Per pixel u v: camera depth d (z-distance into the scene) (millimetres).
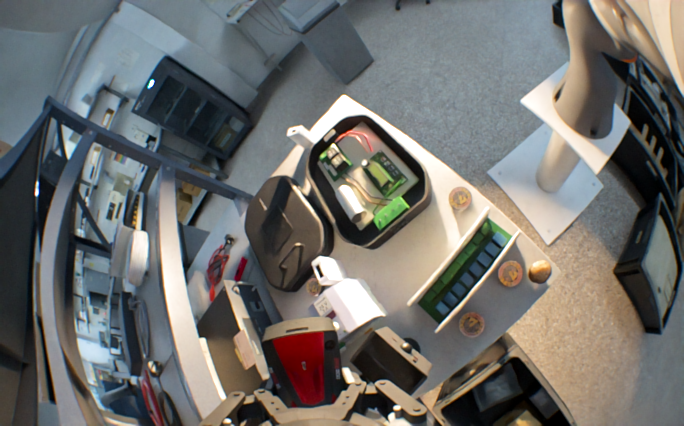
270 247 647
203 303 947
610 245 700
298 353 160
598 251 736
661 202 343
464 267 424
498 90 1187
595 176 798
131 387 648
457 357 391
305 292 603
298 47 2448
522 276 375
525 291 365
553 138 660
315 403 158
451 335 410
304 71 2255
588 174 823
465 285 414
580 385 574
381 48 1781
